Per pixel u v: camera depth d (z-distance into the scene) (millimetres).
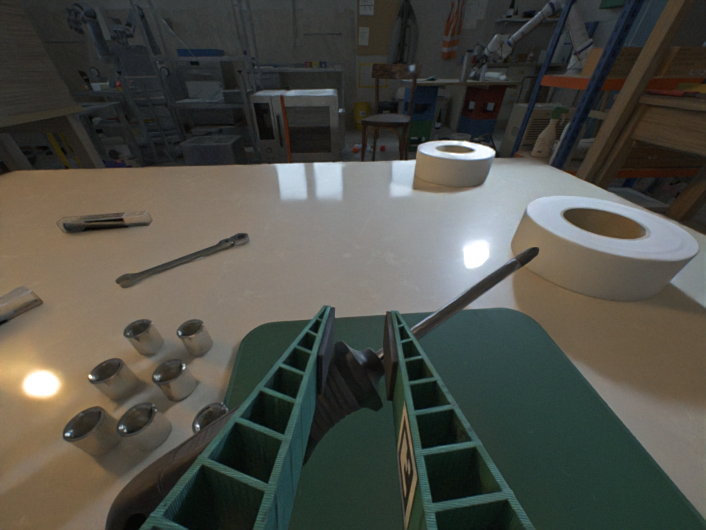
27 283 309
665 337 244
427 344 235
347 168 640
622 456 167
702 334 246
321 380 88
